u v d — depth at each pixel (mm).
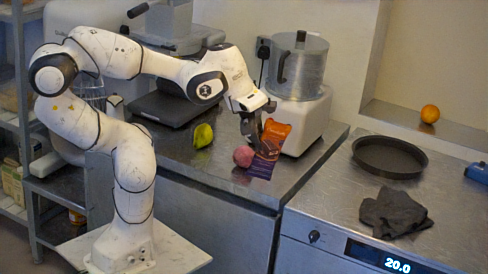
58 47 1438
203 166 1874
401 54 2327
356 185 1881
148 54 1551
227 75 1542
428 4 2201
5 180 2841
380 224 1665
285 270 1826
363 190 1857
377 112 2294
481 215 1787
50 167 2522
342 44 2195
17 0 2218
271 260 1875
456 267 1540
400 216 1661
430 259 1565
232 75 1543
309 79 1903
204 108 2188
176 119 2049
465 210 1806
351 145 2133
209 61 1530
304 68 1879
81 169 2643
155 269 1701
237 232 1870
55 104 1449
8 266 2680
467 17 2147
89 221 2209
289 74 1894
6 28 3053
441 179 1971
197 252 1792
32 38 2982
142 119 2130
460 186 1940
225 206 1854
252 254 1874
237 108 1585
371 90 2354
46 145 3237
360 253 1664
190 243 1828
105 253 1638
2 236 2872
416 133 2182
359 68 2198
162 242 1818
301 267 1791
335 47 2213
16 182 2750
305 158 1988
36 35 2960
